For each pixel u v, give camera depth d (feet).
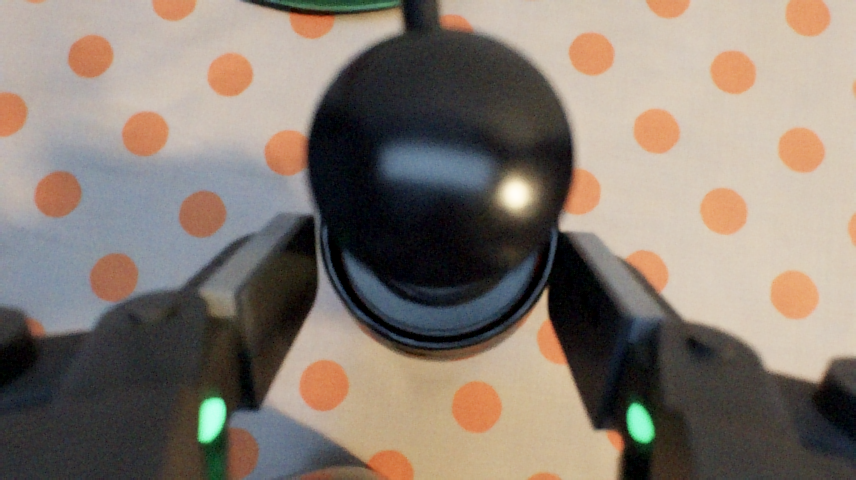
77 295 0.628
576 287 0.273
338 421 0.609
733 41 0.670
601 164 0.649
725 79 0.664
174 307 0.177
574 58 0.667
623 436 0.209
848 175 0.648
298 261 0.282
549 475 0.601
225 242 0.636
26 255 0.634
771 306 0.627
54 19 0.674
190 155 0.650
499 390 0.614
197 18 0.674
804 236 0.638
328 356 0.619
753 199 0.644
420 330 0.317
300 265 0.287
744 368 0.169
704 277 0.631
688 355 0.175
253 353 0.217
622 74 0.665
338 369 0.617
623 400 0.212
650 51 0.669
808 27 0.673
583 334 0.256
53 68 0.665
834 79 0.664
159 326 0.169
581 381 0.255
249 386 0.223
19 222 0.639
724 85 0.663
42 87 0.662
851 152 0.651
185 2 0.677
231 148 0.651
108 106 0.658
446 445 0.605
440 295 0.273
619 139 0.653
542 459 0.604
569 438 0.607
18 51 0.668
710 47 0.669
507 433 0.607
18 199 0.643
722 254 0.635
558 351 0.620
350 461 0.603
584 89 0.662
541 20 0.674
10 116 0.657
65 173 0.647
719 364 0.171
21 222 0.639
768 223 0.640
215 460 0.189
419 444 0.606
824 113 0.658
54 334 0.186
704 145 0.653
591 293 0.248
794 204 0.643
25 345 0.164
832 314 0.625
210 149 0.651
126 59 0.667
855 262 0.634
